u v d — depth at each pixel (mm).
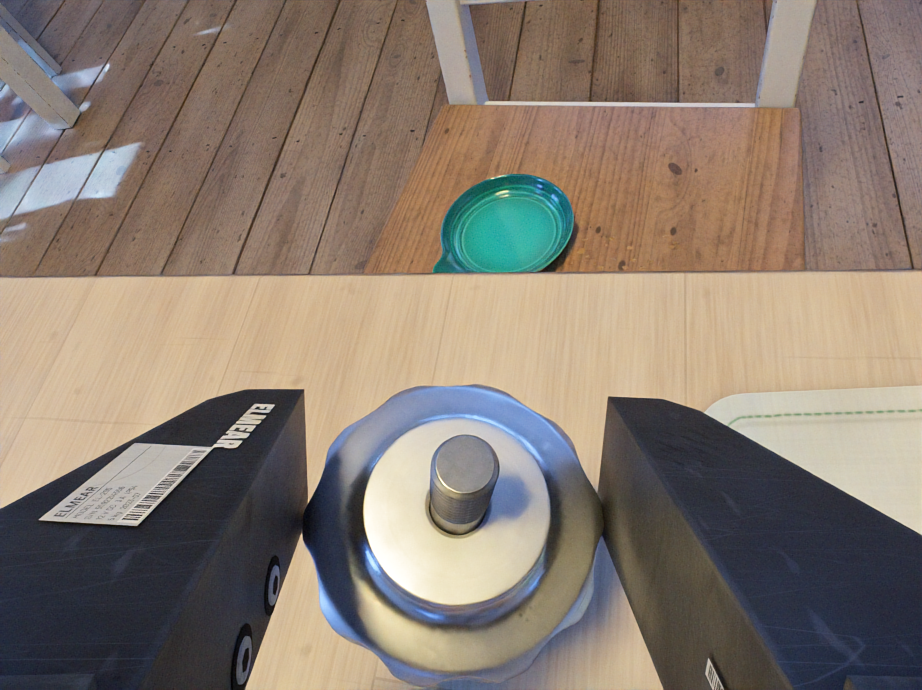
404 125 1457
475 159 707
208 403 109
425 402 125
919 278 214
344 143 1472
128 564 68
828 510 84
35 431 267
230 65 1735
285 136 1538
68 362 282
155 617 61
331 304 265
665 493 88
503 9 1589
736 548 75
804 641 61
